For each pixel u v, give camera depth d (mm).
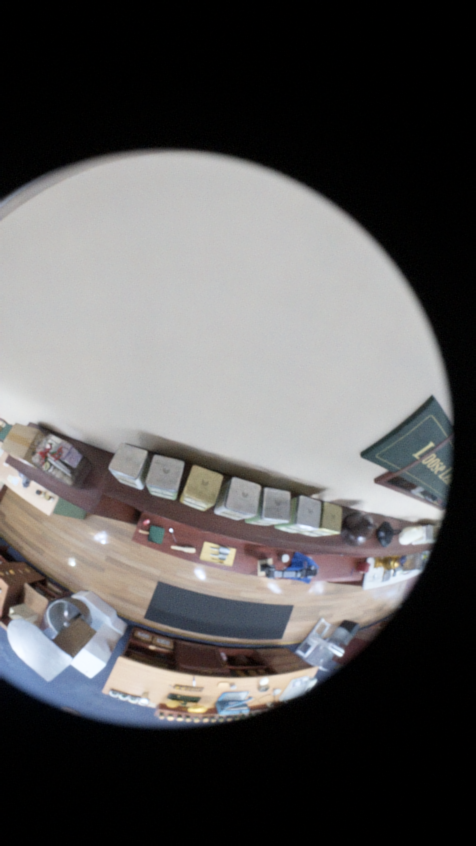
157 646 1287
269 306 188
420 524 382
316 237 81
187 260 172
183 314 247
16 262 187
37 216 109
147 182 79
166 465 570
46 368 490
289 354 234
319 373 232
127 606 1820
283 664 821
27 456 840
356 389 212
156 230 142
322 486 528
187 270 185
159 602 1855
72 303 272
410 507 354
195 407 434
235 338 252
